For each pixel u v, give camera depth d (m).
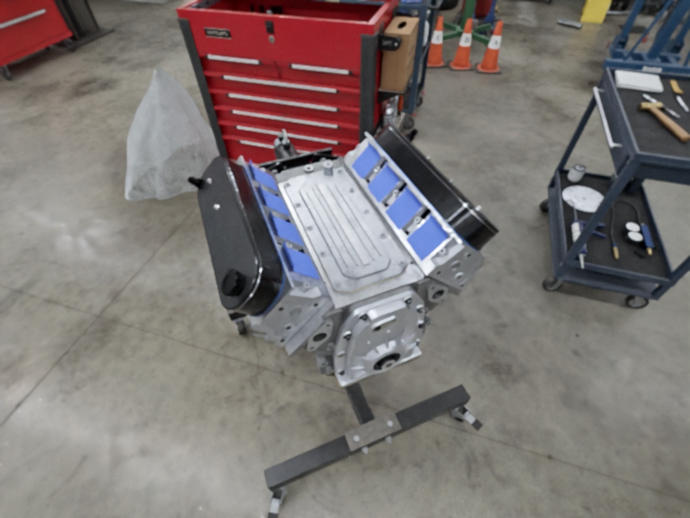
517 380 1.699
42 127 3.359
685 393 1.644
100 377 1.749
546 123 3.229
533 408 1.614
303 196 1.000
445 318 1.927
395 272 0.825
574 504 1.378
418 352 1.009
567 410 1.605
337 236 0.895
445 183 0.842
